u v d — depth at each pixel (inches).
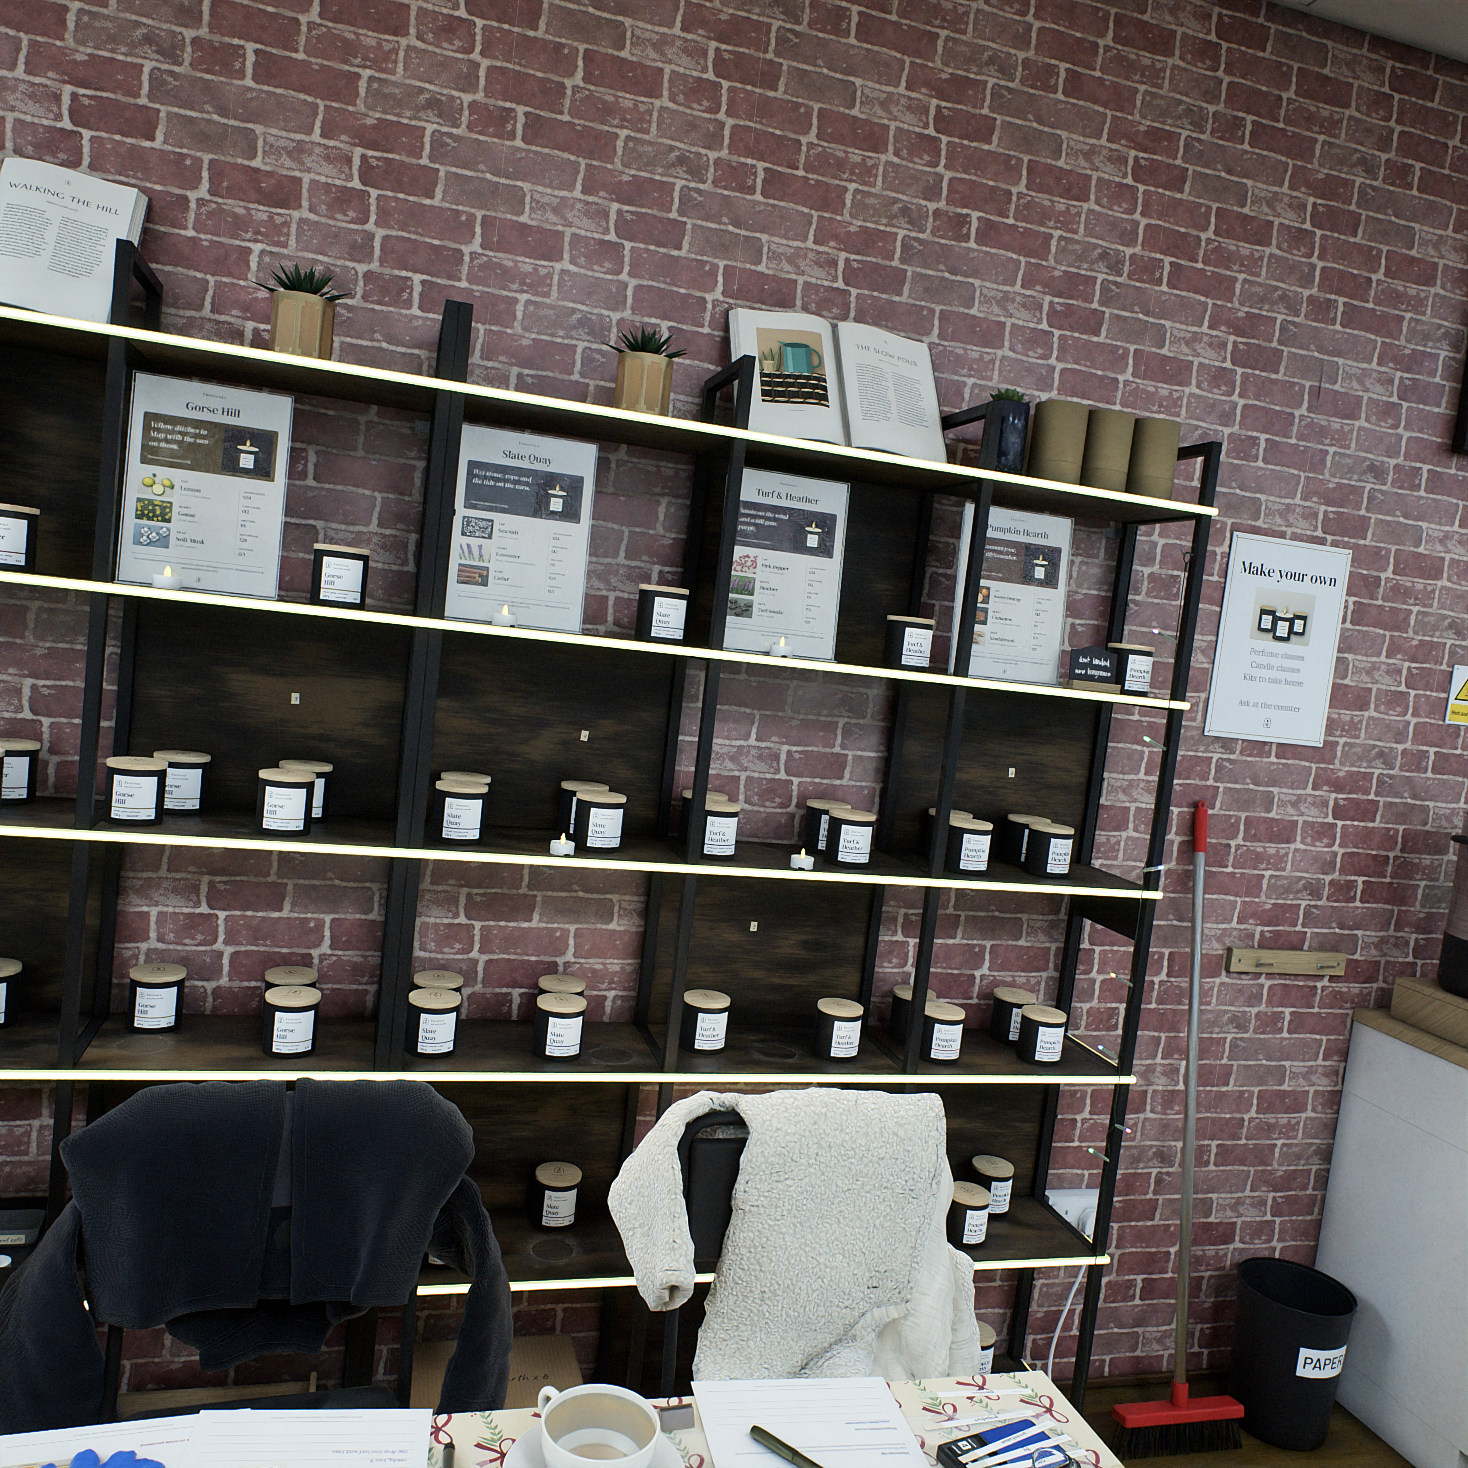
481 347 79.21
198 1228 61.44
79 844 66.41
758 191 83.13
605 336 81.34
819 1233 68.27
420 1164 64.17
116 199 71.34
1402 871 105.11
